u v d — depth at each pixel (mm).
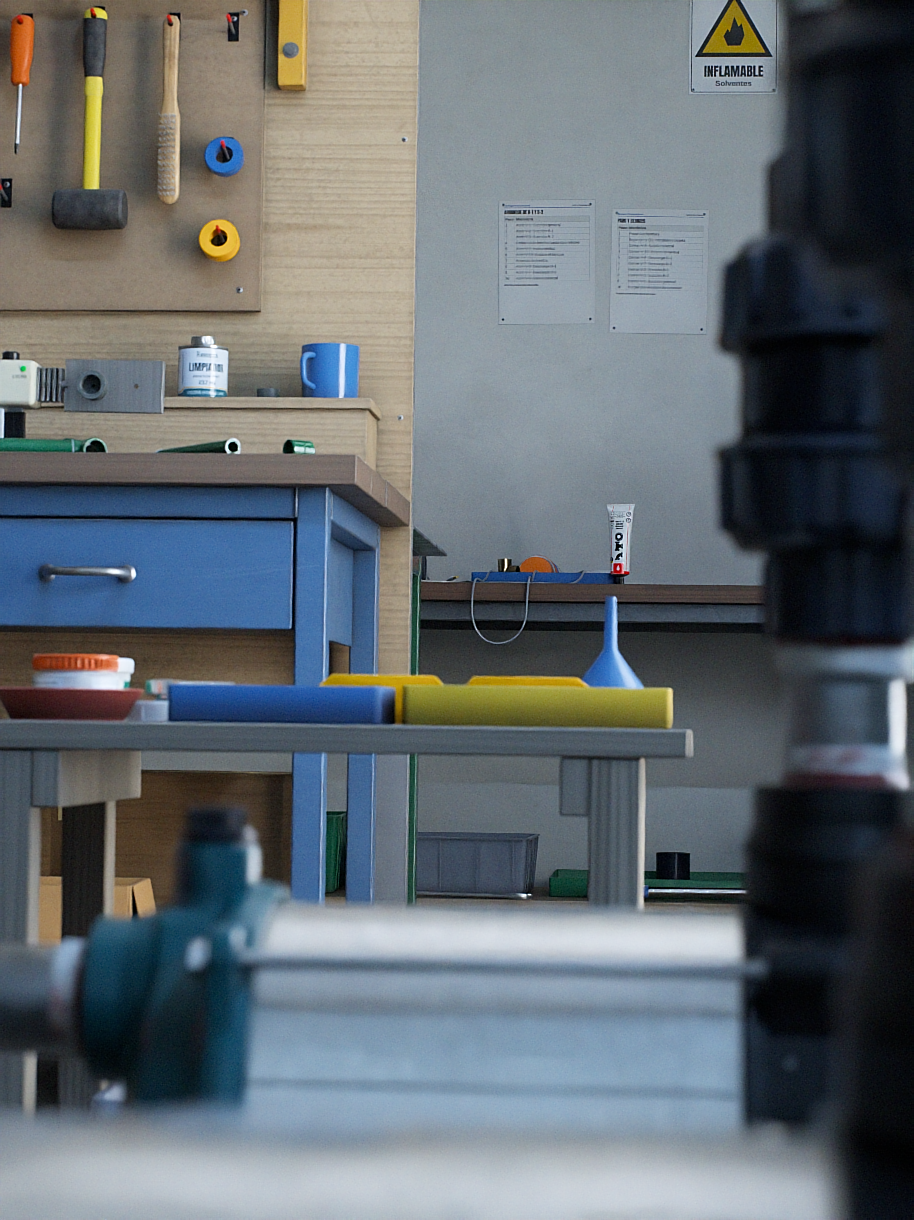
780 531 892
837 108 401
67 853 2539
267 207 4147
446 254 6456
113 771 2448
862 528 883
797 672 906
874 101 392
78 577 3457
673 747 2193
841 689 901
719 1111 846
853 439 880
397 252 4131
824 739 902
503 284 6441
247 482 3416
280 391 4134
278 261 4142
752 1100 842
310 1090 855
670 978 857
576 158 6444
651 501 6402
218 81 4143
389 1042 860
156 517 3463
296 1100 854
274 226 4145
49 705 2265
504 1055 856
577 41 6455
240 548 3445
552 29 6460
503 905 5820
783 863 894
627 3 6450
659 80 6438
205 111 4142
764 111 6419
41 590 3460
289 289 4140
